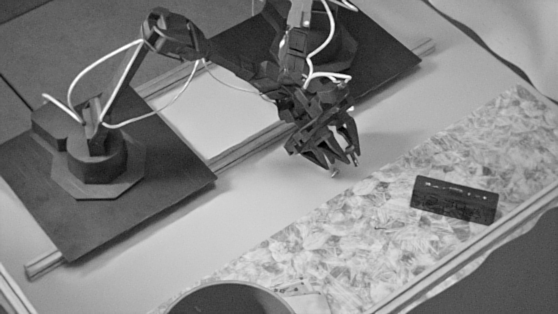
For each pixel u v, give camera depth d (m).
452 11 2.750
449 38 2.713
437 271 1.373
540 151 2.465
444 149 2.465
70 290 2.199
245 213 2.336
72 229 2.256
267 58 2.603
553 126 2.517
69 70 3.623
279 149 2.459
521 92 2.589
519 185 2.398
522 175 2.417
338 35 2.555
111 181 2.329
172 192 2.325
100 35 3.739
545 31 2.489
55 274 2.224
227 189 2.380
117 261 2.248
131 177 2.339
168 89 2.574
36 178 2.345
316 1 2.470
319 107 2.094
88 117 2.276
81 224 2.265
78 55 3.671
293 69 2.107
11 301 1.328
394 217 2.333
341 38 2.603
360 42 2.645
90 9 3.826
